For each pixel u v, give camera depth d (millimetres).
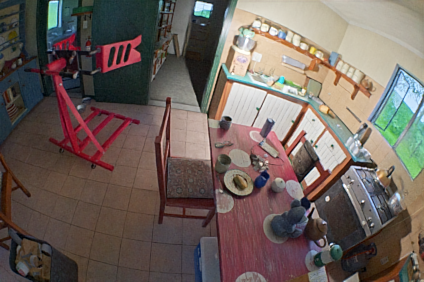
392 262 686
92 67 2031
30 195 1097
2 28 704
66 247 959
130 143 2004
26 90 1687
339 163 1513
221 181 971
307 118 2147
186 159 1344
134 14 1643
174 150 2094
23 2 809
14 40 1149
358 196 1076
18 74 1384
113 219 1302
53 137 1719
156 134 2228
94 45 1809
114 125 2166
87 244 1059
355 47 1585
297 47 1851
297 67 2273
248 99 2104
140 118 2397
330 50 1994
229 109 2204
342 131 1720
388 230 942
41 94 2138
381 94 1271
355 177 1155
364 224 915
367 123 1537
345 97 1932
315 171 1885
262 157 1209
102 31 1700
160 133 818
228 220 799
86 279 843
